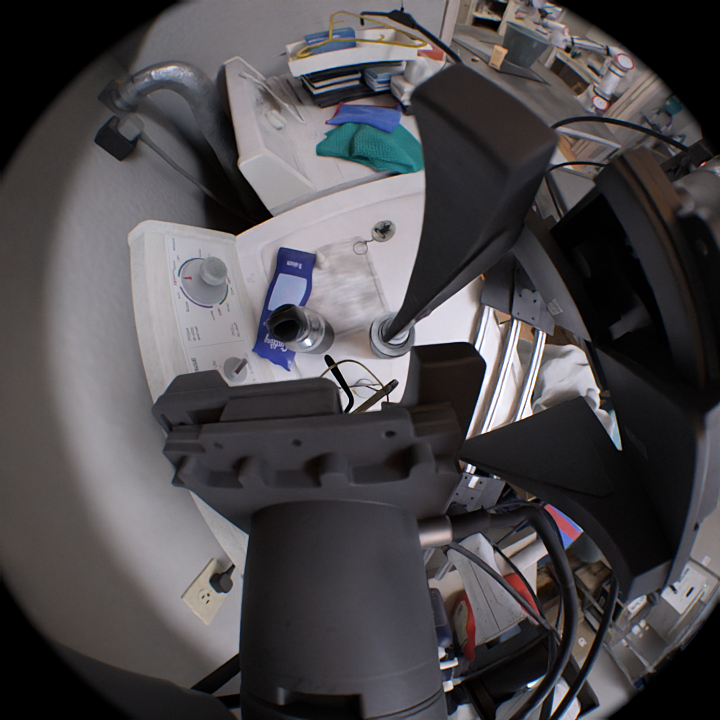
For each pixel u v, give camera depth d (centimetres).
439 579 50.2
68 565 7.9
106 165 20.8
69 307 18.5
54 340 15.6
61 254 15.6
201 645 17.2
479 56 53.8
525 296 44.2
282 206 47.7
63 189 11.9
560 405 10.4
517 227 5.2
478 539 31.1
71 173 12.2
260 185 38.0
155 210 41.4
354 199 47.5
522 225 5.6
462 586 53.3
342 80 36.2
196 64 23.9
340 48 24.7
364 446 5.4
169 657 11.2
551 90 53.8
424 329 48.7
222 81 37.5
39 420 11.6
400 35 21.8
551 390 56.9
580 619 69.5
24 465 7.7
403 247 47.9
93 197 20.1
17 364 9.0
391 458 5.8
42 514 7.9
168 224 32.4
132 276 28.8
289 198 45.9
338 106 42.8
